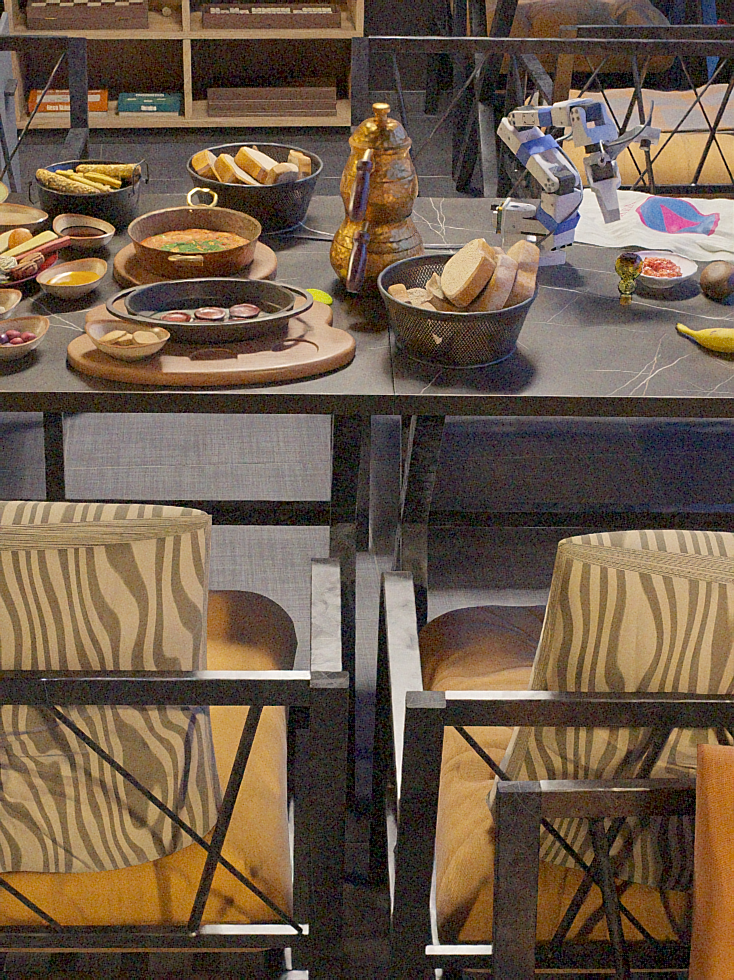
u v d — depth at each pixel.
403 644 1.948
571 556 1.528
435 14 5.604
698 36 3.703
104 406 2.253
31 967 2.380
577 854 1.714
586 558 1.528
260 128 5.527
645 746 1.635
